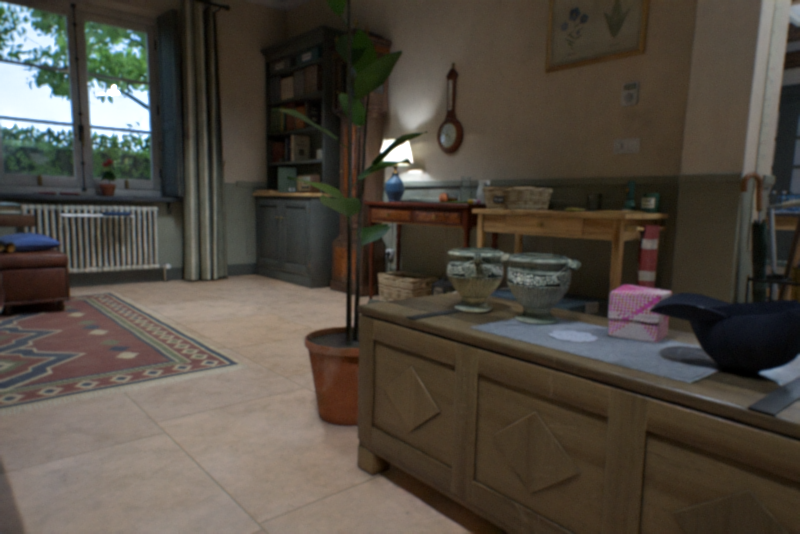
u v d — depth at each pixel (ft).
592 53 10.576
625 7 10.054
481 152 12.843
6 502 4.811
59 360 8.785
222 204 17.734
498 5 12.238
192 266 17.070
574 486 3.639
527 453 3.890
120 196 16.591
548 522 3.791
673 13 9.489
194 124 16.601
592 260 10.870
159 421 6.532
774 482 2.779
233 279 17.948
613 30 10.243
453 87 13.293
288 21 18.991
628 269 10.329
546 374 3.725
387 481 5.243
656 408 3.175
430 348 4.580
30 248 12.092
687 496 3.098
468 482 4.340
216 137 17.114
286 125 17.993
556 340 4.072
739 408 2.856
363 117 6.959
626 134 10.210
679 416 3.082
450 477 4.493
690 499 3.087
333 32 15.967
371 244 14.342
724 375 3.363
